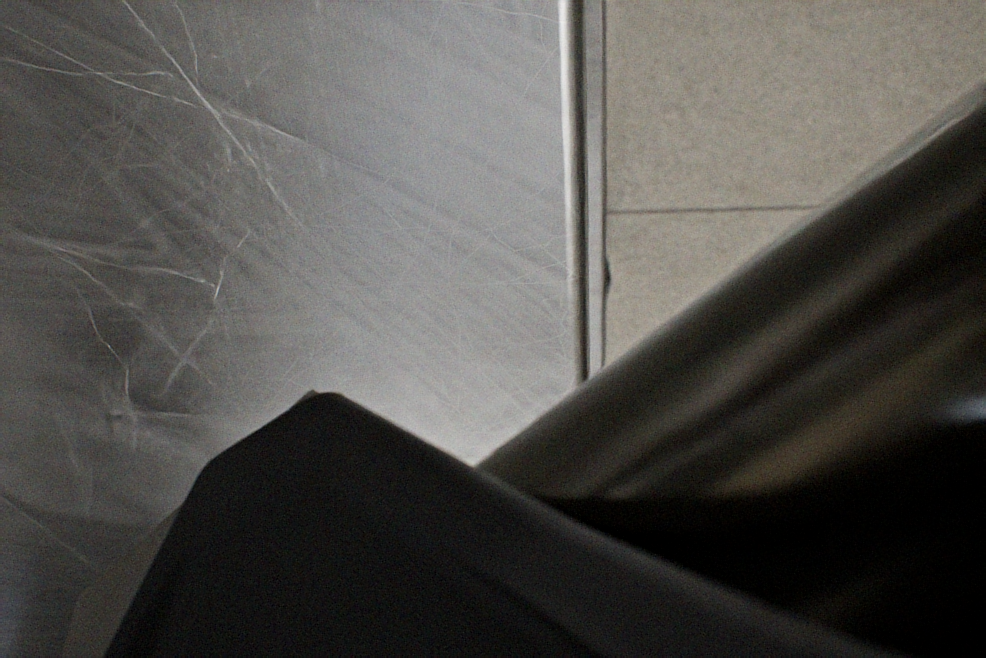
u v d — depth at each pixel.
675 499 0.071
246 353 0.227
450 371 0.227
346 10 0.174
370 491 0.077
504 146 0.190
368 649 0.069
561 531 0.060
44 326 0.225
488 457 0.088
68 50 0.181
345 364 0.227
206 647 0.080
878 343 0.064
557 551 0.058
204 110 0.188
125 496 0.261
